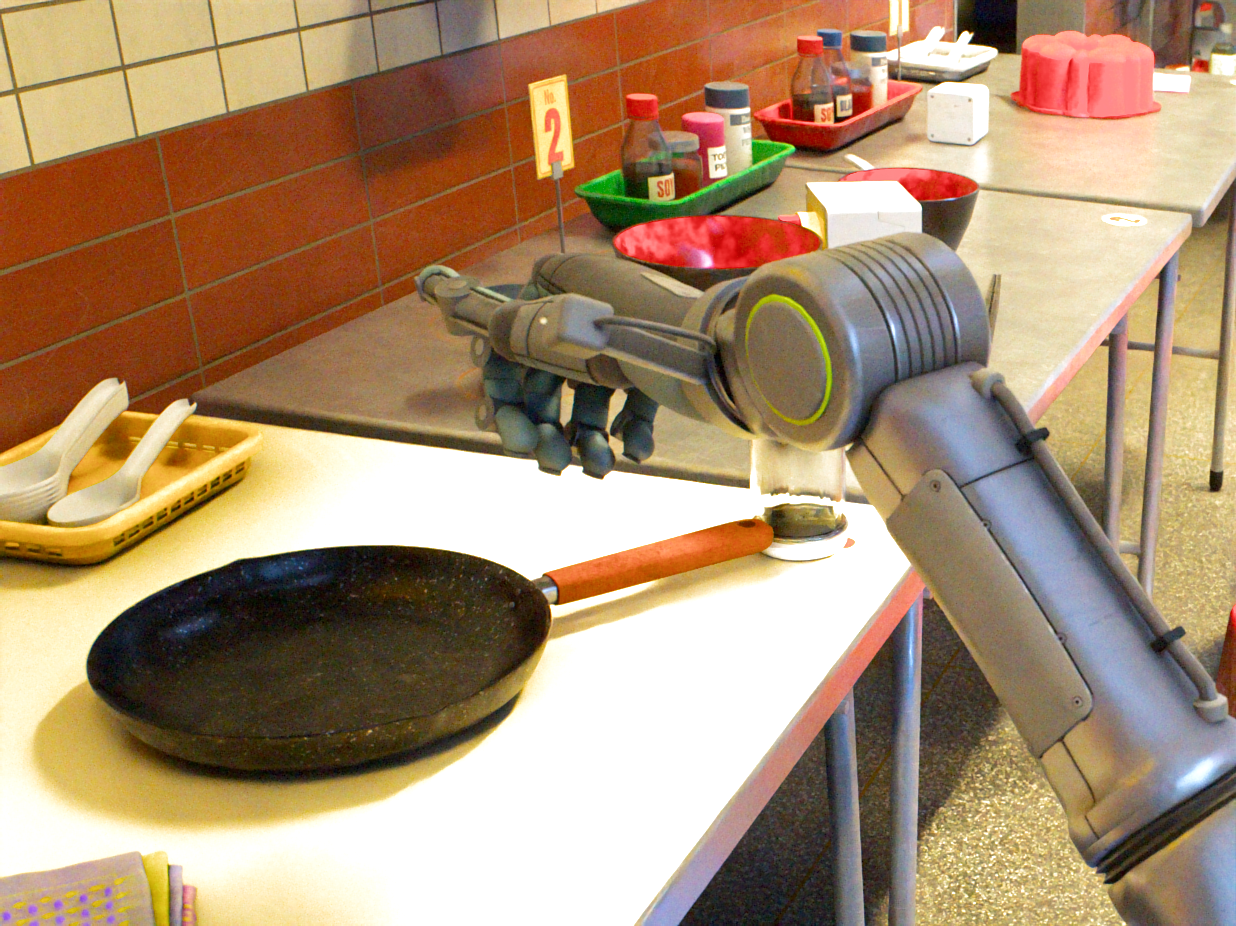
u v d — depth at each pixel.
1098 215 1.997
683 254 1.529
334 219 1.519
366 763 0.900
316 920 0.785
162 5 1.291
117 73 1.259
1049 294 1.711
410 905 0.799
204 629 0.986
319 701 0.939
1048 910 2.033
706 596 1.091
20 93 1.179
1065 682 0.631
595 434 0.834
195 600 0.991
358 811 0.862
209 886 0.802
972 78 2.699
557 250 1.737
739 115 1.964
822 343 0.639
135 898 0.758
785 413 0.664
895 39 2.832
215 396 1.337
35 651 0.979
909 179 1.817
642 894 0.817
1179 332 4.011
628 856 0.843
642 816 0.873
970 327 0.675
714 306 0.706
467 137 1.697
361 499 1.186
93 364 1.275
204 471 1.140
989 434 0.649
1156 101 2.627
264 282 1.442
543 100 1.624
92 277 1.263
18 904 0.750
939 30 2.761
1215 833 0.607
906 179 1.816
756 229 1.540
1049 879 2.088
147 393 1.332
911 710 1.364
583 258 0.771
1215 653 2.626
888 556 1.159
